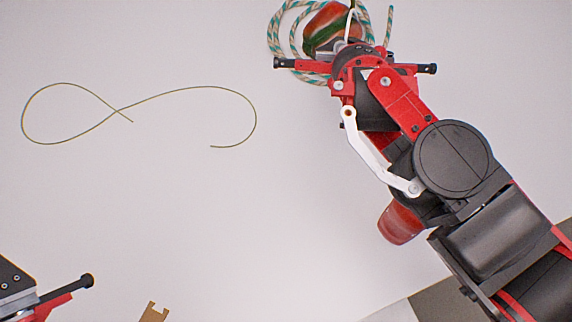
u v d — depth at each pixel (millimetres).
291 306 573
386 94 349
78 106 687
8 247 616
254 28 722
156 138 663
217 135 660
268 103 675
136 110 681
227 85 688
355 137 351
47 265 605
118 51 719
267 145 651
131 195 634
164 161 650
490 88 667
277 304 575
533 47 687
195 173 641
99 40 728
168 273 594
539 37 693
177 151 654
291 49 700
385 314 825
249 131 660
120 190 637
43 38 734
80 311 583
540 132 639
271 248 600
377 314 826
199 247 604
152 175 643
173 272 595
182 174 642
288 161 641
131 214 625
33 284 326
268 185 630
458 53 690
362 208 613
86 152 660
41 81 706
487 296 344
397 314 824
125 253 606
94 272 599
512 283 351
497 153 631
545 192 609
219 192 630
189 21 733
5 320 309
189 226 615
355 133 352
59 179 647
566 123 642
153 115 676
